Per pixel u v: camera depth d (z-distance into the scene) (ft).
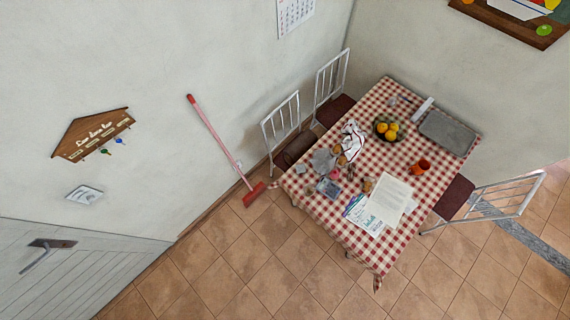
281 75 5.079
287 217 6.944
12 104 2.083
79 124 2.582
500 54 4.054
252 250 6.567
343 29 5.823
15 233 2.903
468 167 6.171
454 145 5.114
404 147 5.102
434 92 5.416
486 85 4.539
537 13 3.371
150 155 3.738
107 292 5.613
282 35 4.197
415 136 5.216
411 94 5.704
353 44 6.134
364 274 6.309
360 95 7.253
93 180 3.244
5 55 1.858
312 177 4.819
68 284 4.330
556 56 3.576
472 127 5.332
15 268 3.238
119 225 4.308
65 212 3.245
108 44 2.328
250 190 6.715
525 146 4.788
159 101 3.203
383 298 6.076
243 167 6.794
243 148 6.004
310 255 6.509
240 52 3.731
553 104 3.998
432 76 5.191
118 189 3.703
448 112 5.506
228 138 5.149
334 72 7.230
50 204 2.996
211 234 6.748
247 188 7.318
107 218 3.949
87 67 2.323
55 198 2.993
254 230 6.792
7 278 3.248
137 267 5.925
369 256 4.193
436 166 4.914
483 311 5.952
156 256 6.357
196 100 3.701
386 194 4.663
